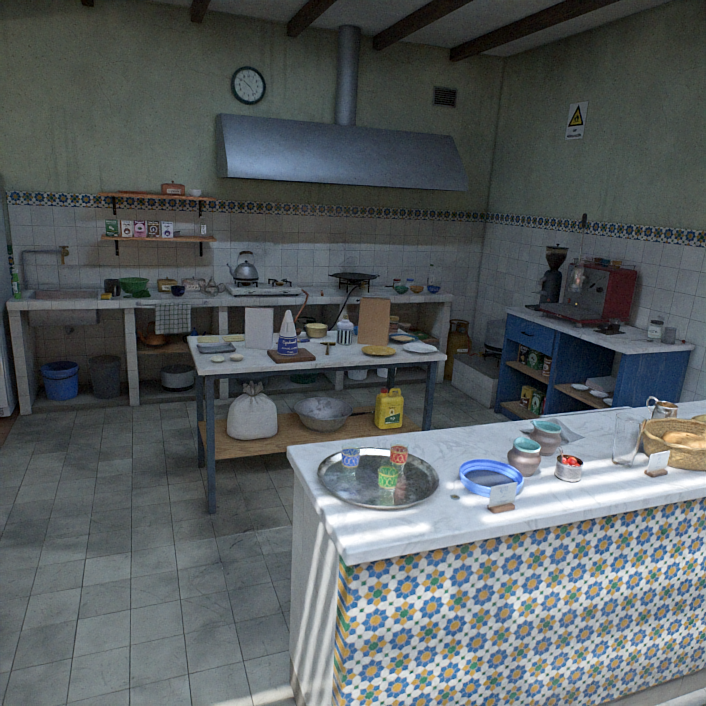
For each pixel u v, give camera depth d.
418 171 4.575
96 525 2.847
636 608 1.760
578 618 1.673
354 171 4.357
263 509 3.066
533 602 1.581
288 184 4.792
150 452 3.647
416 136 4.780
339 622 1.409
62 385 4.249
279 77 4.528
